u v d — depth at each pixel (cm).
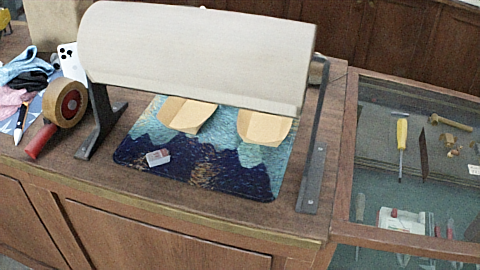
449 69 214.5
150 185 75.9
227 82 60.5
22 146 81.9
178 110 92.5
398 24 206.4
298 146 85.7
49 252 121.3
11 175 89.5
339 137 88.4
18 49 115.7
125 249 98.4
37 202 94.6
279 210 72.8
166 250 91.9
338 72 108.5
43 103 78.4
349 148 85.8
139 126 88.2
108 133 86.4
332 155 84.0
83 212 91.3
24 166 79.1
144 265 102.0
